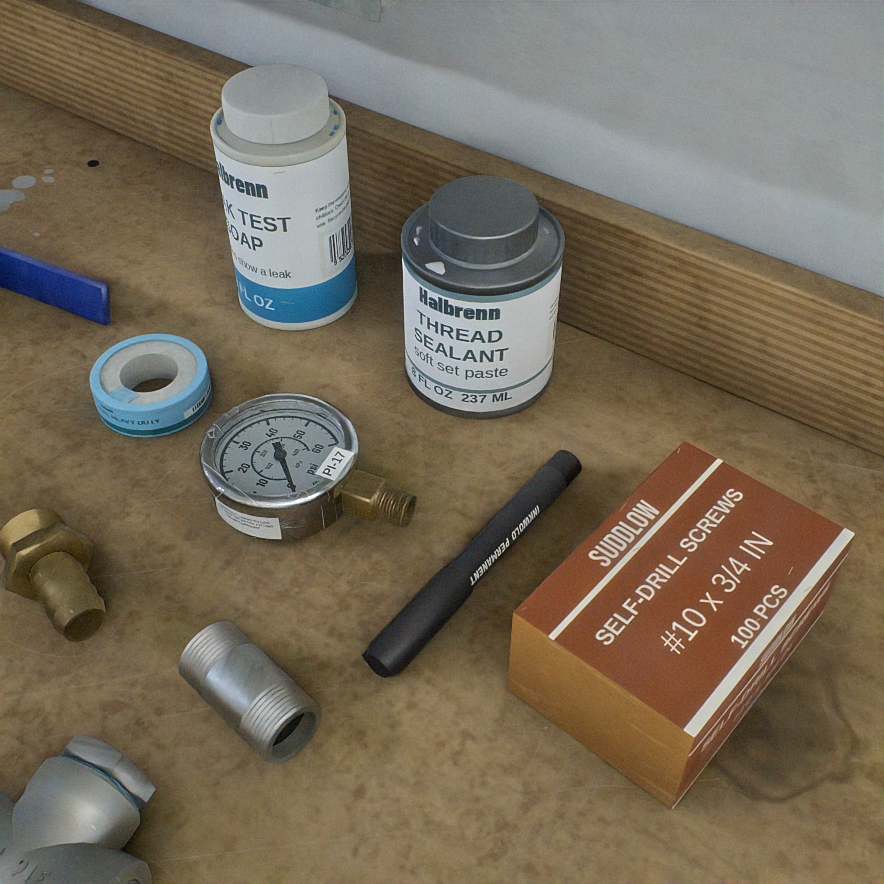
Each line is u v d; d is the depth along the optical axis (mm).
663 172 504
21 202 645
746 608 387
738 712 394
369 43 558
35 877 336
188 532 475
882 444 499
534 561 464
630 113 495
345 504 469
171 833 383
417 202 578
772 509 418
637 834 383
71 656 433
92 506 485
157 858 377
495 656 432
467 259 472
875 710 416
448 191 486
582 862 376
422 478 496
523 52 508
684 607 387
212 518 480
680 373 544
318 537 473
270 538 468
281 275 541
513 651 401
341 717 414
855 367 483
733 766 400
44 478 497
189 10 620
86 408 527
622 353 554
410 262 480
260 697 392
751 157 474
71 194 650
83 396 533
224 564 463
